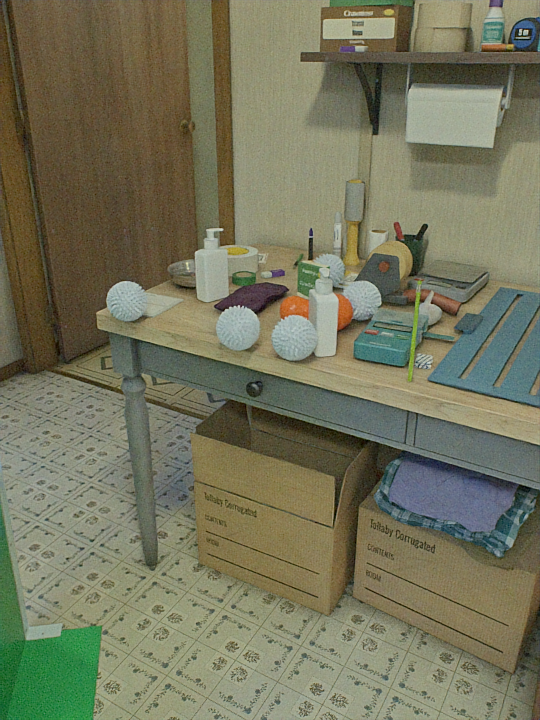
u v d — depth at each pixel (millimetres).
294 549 1612
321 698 1435
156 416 2545
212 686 1461
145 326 1409
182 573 1778
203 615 1646
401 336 1251
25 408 2601
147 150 3098
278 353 1242
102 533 1926
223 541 1728
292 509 1562
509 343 1302
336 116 1751
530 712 1405
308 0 1674
